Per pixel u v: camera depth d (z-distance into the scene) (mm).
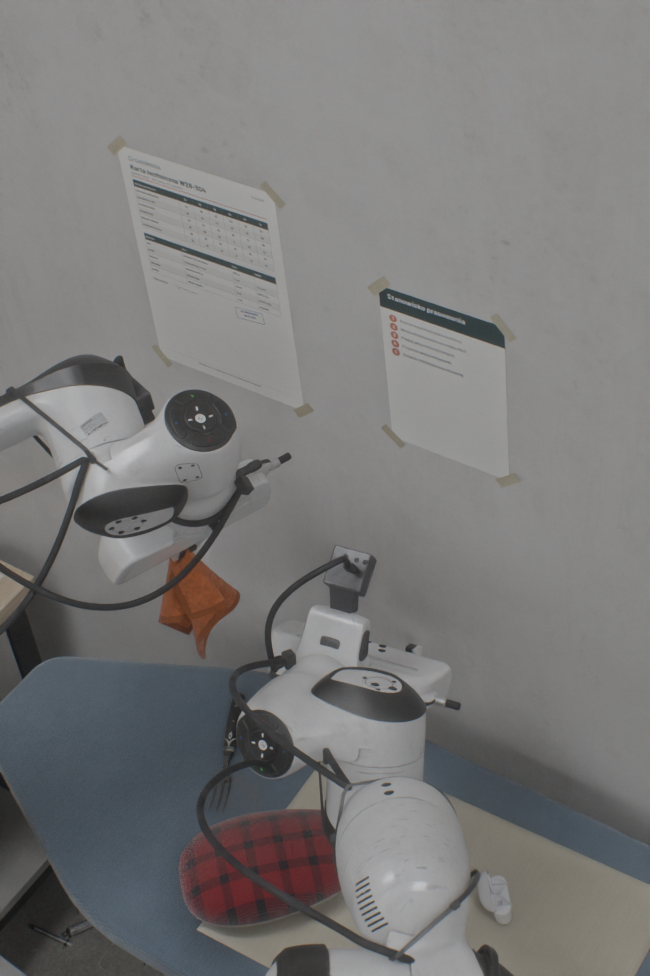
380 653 1859
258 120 1693
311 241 1762
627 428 1668
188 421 1630
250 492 1746
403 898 1328
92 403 1661
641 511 1733
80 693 2236
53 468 2379
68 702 2227
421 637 2113
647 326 1568
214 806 2087
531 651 1997
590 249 1548
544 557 1871
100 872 2034
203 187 1806
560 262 1580
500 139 1527
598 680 1957
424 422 1842
